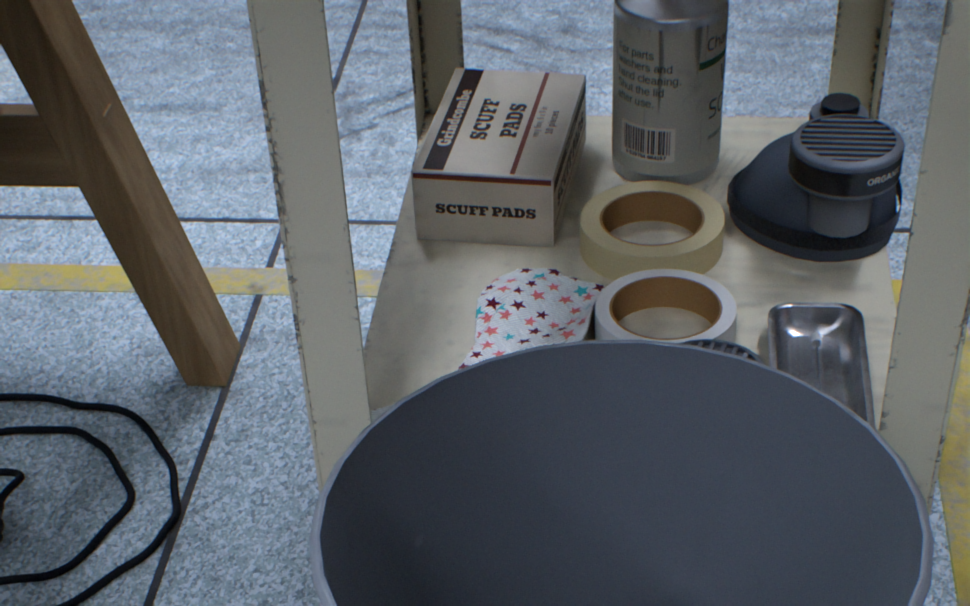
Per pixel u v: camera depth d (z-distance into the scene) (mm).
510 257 1244
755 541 948
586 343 899
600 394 921
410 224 1285
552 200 1222
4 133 1422
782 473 906
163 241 1478
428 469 907
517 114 1282
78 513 1437
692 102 1256
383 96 1981
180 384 1570
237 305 1665
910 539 798
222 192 1832
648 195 1257
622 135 1295
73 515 1436
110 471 1478
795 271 1211
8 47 1339
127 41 2126
